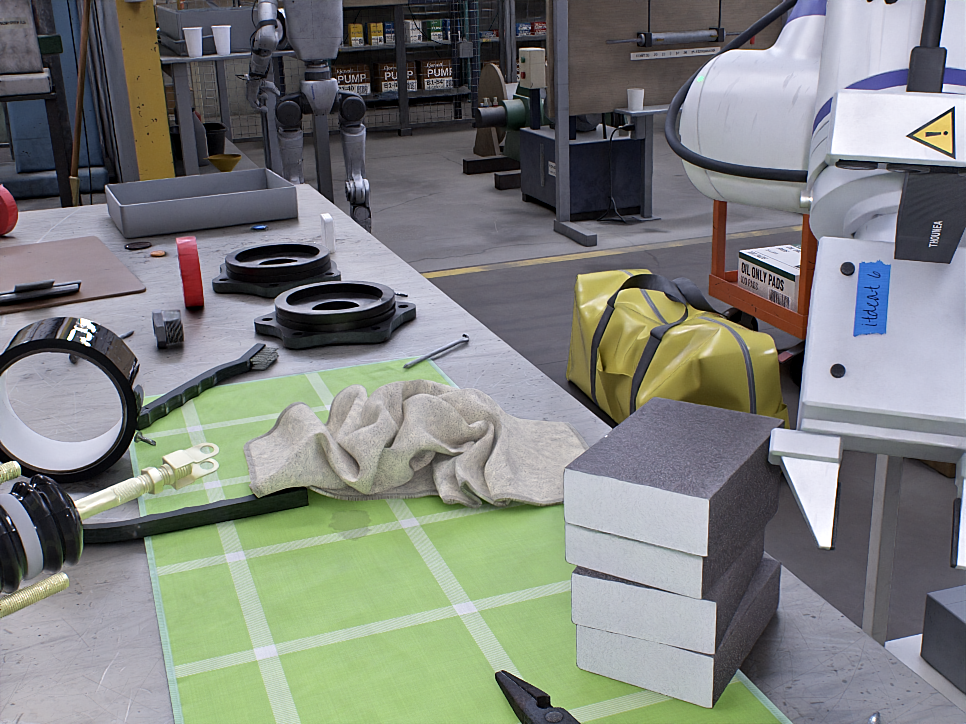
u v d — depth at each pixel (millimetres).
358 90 9430
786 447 484
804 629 590
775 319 3129
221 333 1109
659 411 579
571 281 4286
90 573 675
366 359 1020
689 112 736
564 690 548
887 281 482
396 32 7796
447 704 541
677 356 2662
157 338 1058
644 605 529
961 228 457
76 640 607
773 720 521
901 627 2040
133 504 760
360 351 1042
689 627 523
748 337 2561
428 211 5584
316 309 1126
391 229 5240
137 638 607
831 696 537
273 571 667
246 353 1011
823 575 2218
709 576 518
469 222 5315
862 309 480
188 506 752
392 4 7493
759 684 548
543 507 731
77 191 4782
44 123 6286
